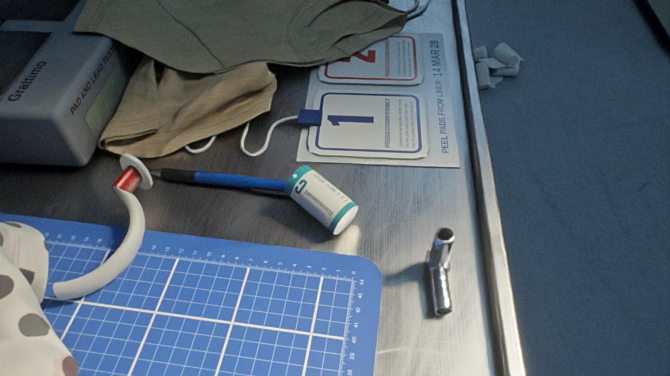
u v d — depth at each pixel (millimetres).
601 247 1291
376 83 460
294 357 295
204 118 412
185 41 464
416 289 325
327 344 300
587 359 1102
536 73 1767
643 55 1823
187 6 509
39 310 295
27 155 386
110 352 299
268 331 306
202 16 484
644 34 1909
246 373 289
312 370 290
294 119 435
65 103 364
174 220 365
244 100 431
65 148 376
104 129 416
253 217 366
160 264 338
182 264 338
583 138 1551
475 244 347
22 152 384
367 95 449
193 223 363
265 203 374
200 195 380
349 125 423
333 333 304
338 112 434
